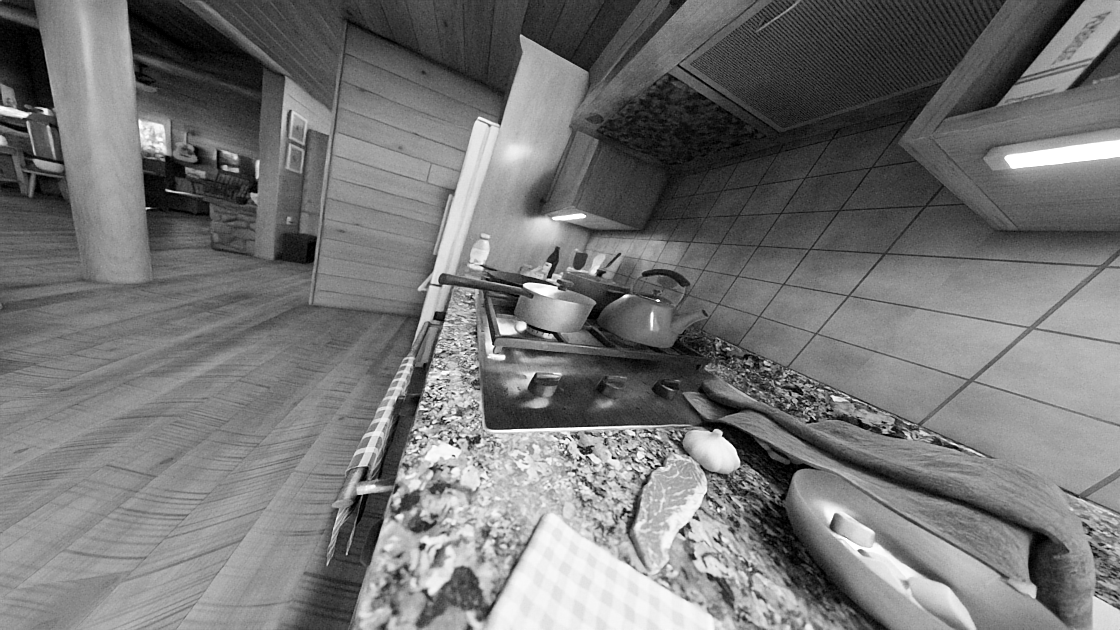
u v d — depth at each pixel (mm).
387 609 124
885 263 415
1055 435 272
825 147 537
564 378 387
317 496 774
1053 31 199
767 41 388
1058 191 236
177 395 987
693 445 282
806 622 161
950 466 239
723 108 552
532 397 318
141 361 1102
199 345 1285
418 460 204
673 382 407
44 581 515
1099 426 256
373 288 2122
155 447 796
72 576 529
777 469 305
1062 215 270
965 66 204
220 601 544
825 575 194
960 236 359
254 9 1579
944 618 166
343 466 879
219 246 2802
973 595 180
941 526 199
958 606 167
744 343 571
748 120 569
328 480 825
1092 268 279
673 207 903
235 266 2463
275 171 2621
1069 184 224
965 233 356
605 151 863
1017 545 186
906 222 407
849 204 476
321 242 1889
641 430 314
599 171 886
